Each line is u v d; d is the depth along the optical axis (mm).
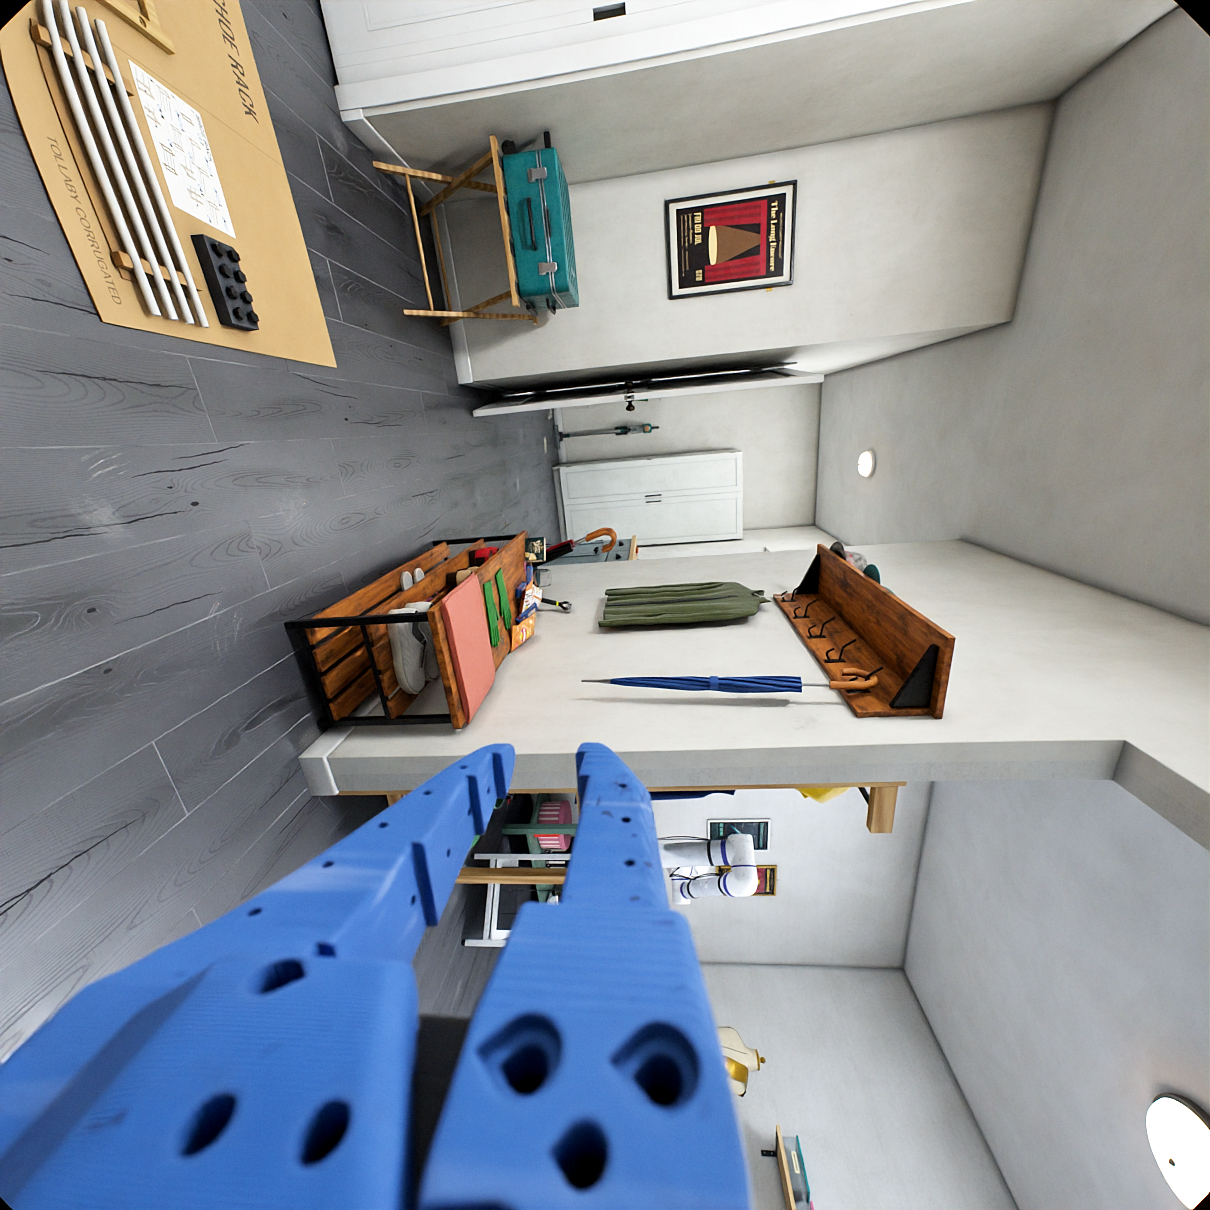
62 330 922
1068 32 1786
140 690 1010
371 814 1757
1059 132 2187
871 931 3979
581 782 96
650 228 2468
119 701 971
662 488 5230
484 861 2782
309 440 1543
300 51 1634
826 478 5238
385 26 1741
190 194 1190
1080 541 2148
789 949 4128
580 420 5543
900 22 1650
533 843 3175
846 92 1962
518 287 2169
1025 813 2572
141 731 1008
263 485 1351
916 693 1340
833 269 2463
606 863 72
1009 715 1316
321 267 1651
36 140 901
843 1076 3482
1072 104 2120
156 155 1118
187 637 1112
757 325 2575
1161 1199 1977
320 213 1666
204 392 1191
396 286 2143
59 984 869
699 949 4218
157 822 1031
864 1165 3092
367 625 1378
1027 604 1983
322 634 1453
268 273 1410
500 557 1914
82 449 937
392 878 72
